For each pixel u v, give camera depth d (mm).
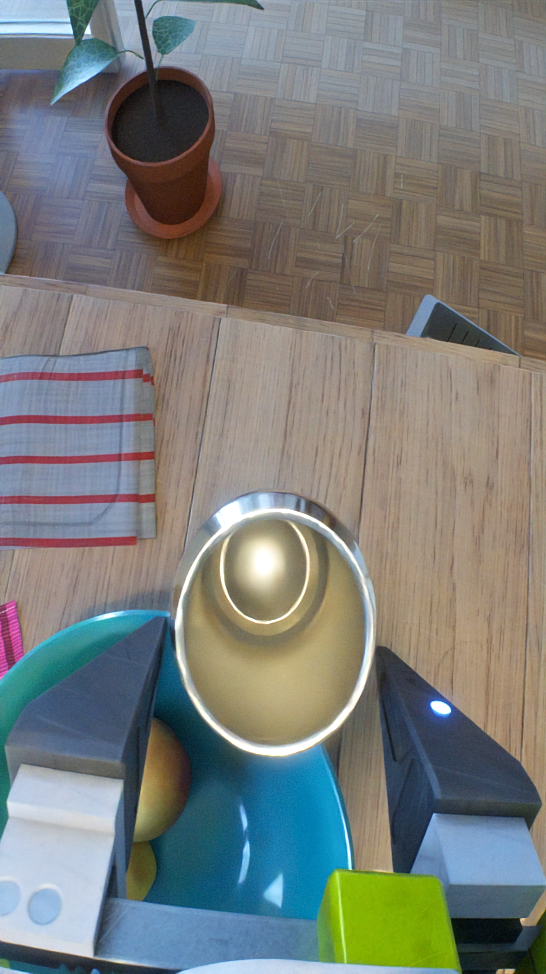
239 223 1377
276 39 1522
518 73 1492
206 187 1396
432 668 408
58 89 1037
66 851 101
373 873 97
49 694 124
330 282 1336
